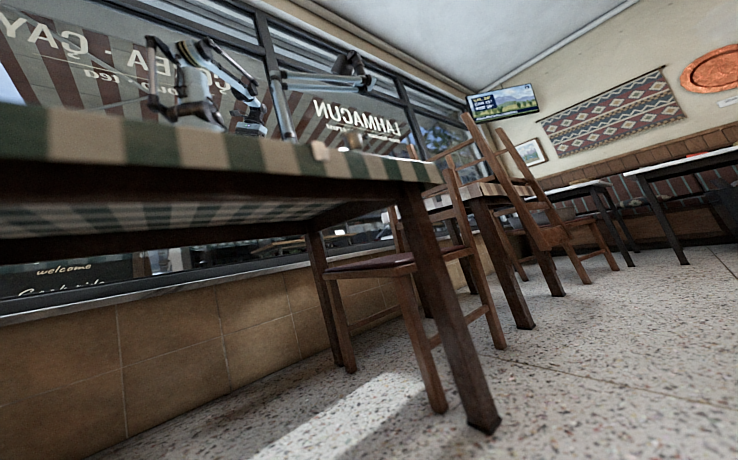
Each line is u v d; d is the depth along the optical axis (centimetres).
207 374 83.3
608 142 244.8
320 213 92.6
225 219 74.3
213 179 35.0
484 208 102.4
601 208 165.3
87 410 66.4
